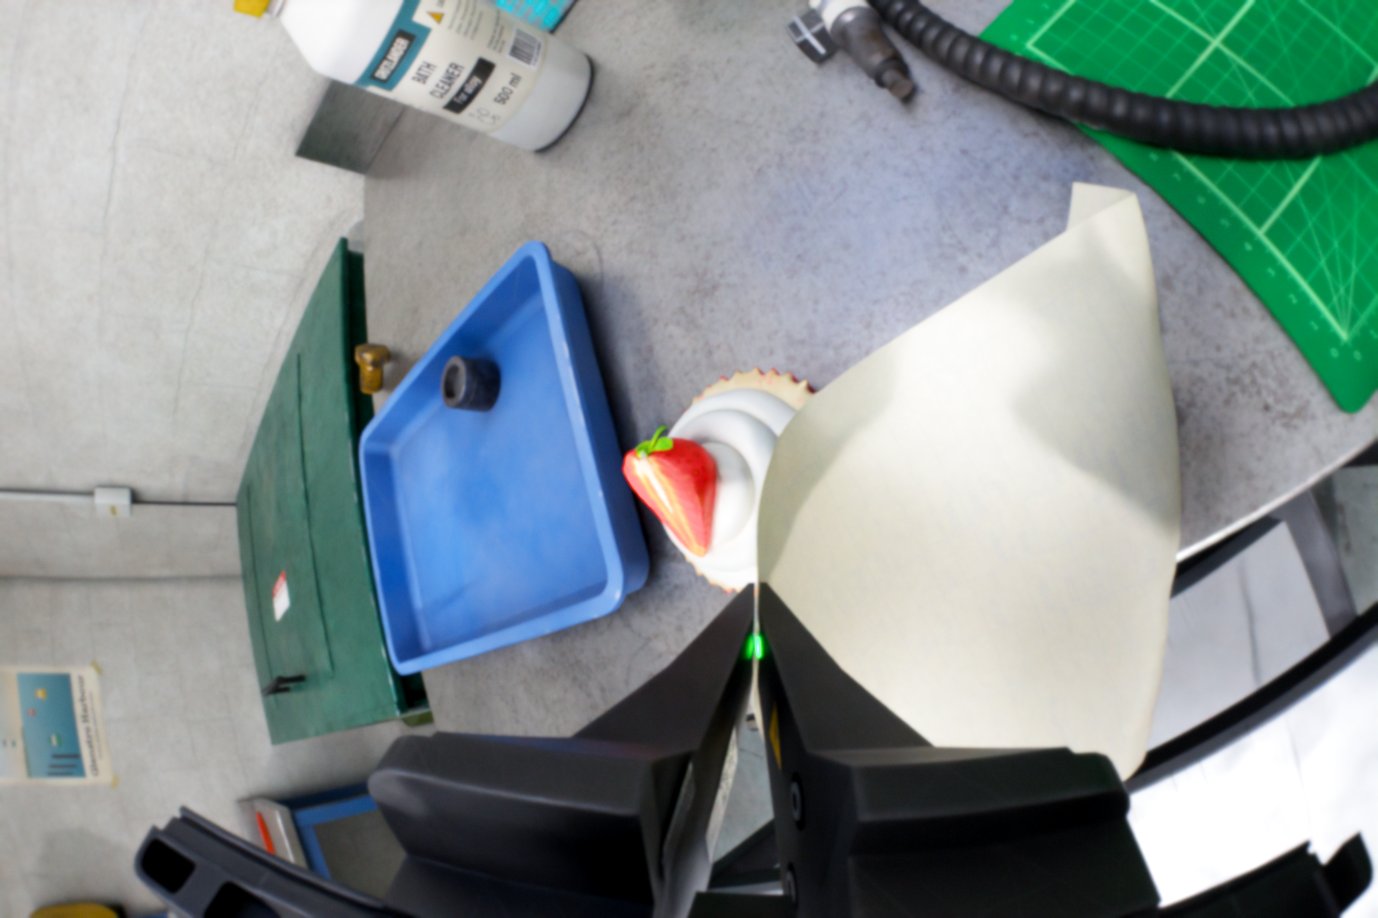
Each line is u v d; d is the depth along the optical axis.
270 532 0.760
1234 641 0.497
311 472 0.595
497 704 0.325
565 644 0.285
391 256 0.463
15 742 0.733
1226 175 0.109
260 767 1.352
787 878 0.073
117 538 1.042
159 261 0.519
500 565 0.317
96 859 0.776
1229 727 0.162
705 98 0.242
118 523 0.988
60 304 0.463
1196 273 0.122
